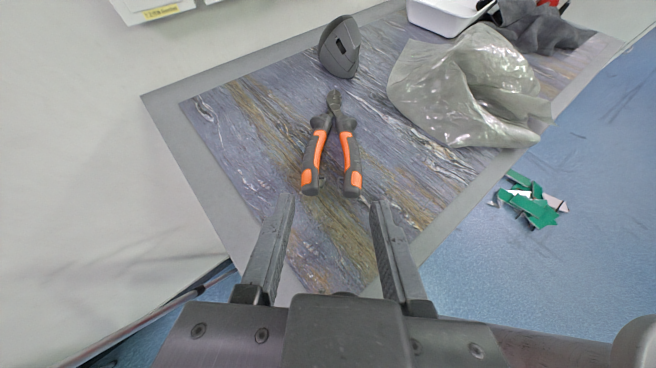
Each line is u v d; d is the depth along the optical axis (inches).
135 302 28.94
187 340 2.50
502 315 37.27
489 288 39.41
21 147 11.08
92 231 17.18
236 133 10.91
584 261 42.17
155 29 11.24
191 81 13.10
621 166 54.24
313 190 8.18
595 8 47.59
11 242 13.91
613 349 6.68
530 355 9.97
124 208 17.61
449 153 10.50
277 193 9.21
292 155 10.26
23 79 9.58
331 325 2.00
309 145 9.45
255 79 13.17
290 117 11.56
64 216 14.93
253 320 2.72
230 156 10.17
